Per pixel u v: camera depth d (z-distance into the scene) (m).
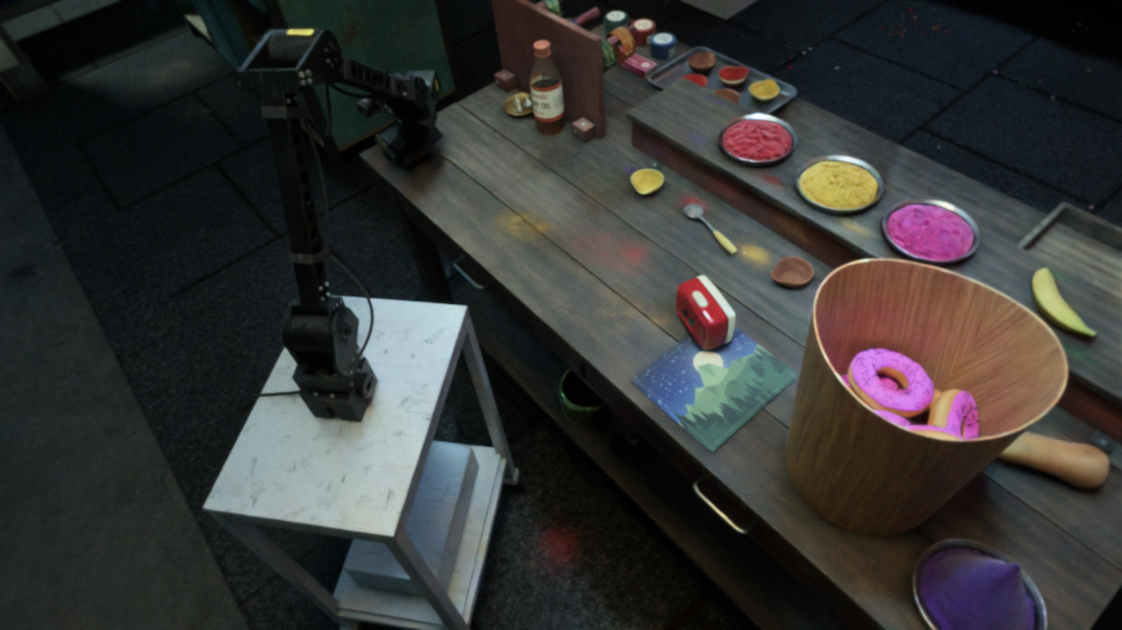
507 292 1.284
